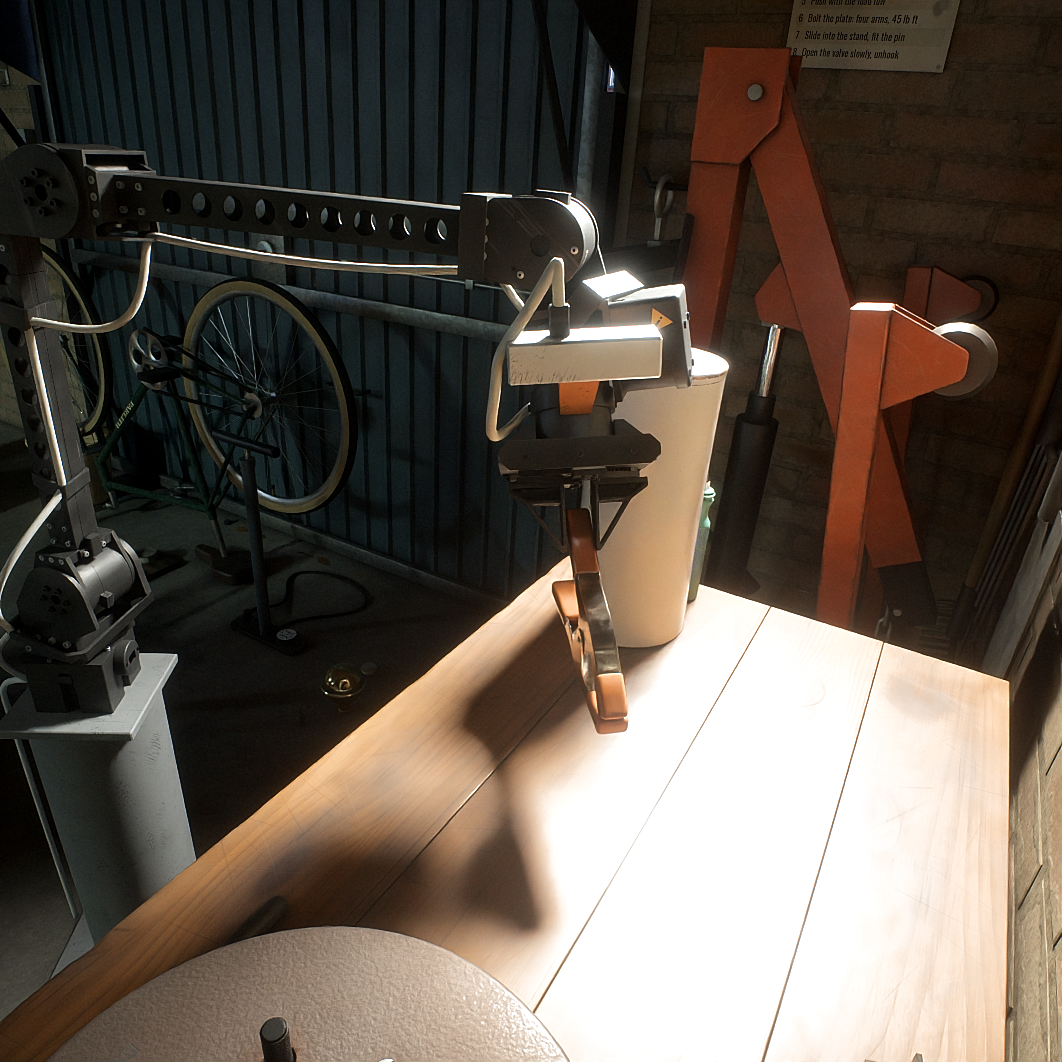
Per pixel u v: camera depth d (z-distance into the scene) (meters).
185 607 2.284
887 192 1.482
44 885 1.407
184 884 0.487
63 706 0.821
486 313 2.024
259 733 1.821
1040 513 0.864
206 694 1.935
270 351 2.485
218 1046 0.263
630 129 1.681
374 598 2.402
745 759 0.628
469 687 0.690
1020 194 1.375
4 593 2.281
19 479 3.023
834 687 0.725
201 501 2.884
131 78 2.349
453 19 1.777
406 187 1.993
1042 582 0.812
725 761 0.625
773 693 0.711
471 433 2.193
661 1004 0.437
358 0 1.880
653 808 0.575
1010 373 1.487
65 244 2.779
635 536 0.711
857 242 1.540
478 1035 0.275
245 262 2.382
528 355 0.435
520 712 0.664
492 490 2.229
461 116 1.856
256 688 1.970
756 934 0.482
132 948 0.444
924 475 1.636
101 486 2.826
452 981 0.294
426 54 1.842
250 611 2.195
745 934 0.482
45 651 0.784
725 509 1.388
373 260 2.146
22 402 0.691
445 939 0.466
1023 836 0.764
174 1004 0.277
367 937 0.308
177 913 0.468
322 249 2.224
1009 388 1.497
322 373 2.403
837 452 0.934
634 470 0.595
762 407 1.298
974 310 1.368
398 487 2.415
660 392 0.648
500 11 1.715
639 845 0.541
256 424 2.650
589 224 0.537
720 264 1.235
